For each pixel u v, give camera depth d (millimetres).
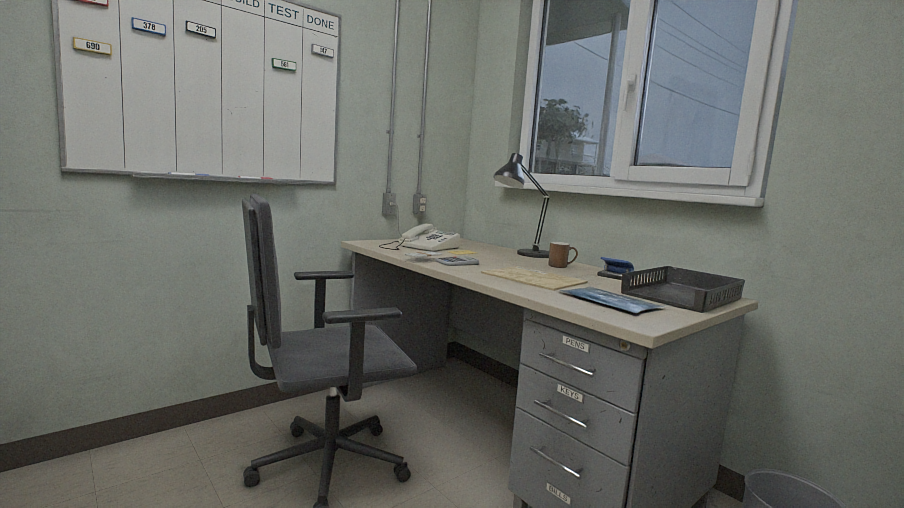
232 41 1793
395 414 2125
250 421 1983
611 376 1184
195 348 1900
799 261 1517
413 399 2280
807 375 1515
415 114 2403
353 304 2242
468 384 2491
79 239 1603
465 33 2527
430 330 2588
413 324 2502
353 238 2287
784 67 1591
